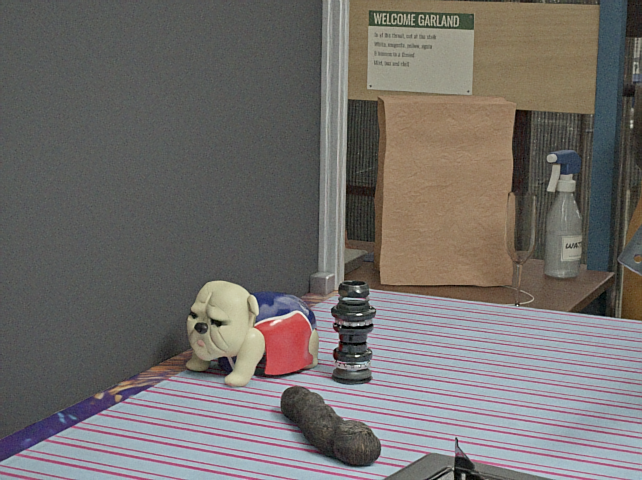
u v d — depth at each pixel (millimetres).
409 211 2722
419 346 1781
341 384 1616
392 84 3060
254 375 1645
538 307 2600
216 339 1588
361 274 2850
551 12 2887
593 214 2908
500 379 1645
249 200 1861
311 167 2028
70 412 1503
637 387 1621
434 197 2724
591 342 1812
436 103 2695
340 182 2052
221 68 1758
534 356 1743
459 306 1991
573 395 1588
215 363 1691
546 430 1467
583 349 1778
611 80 2845
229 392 1579
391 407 1535
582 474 1342
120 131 1563
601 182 2889
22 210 1413
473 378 1647
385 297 2037
